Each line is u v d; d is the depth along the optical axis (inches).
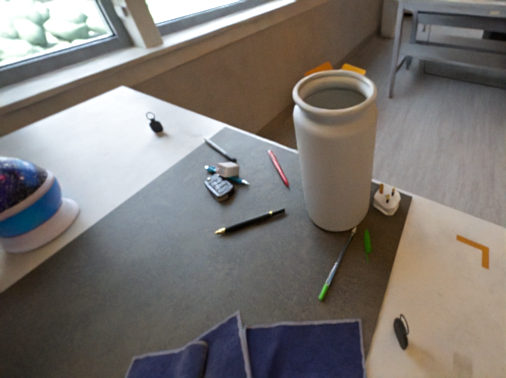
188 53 53.05
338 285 14.76
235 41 63.96
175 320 13.60
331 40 111.89
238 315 13.57
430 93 106.23
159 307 14.10
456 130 85.94
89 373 12.00
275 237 17.23
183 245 16.93
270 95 82.09
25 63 37.25
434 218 18.20
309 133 12.74
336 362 12.02
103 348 12.73
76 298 14.56
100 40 44.96
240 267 15.71
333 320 13.33
